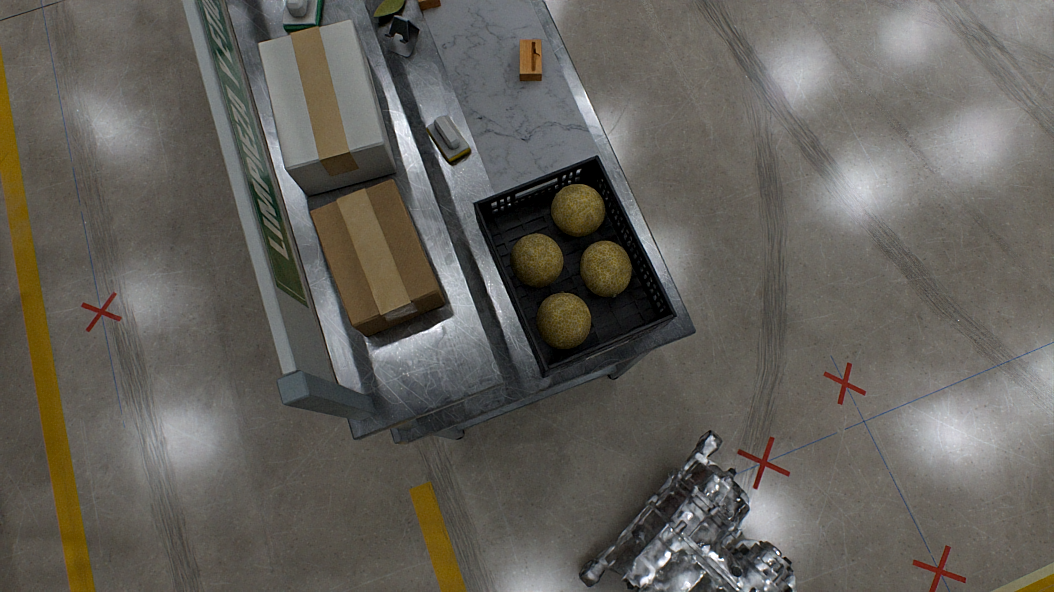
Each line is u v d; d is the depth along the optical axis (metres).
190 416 2.212
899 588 2.052
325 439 2.189
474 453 2.175
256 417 2.210
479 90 1.576
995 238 2.375
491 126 1.549
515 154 1.529
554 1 2.669
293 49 1.024
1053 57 2.587
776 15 2.646
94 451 2.181
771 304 2.311
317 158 0.971
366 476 2.156
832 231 2.386
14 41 2.632
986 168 2.453
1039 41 2.608
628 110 2.528
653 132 2.501
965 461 2.158
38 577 2.073
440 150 1.521
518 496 2.136
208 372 2.254
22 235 2.397
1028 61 2.582
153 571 2.077
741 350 2.266
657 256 1.461
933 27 2.628
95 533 2.109
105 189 2.447
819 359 2.256
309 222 1.061
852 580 2.060
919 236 2.379
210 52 0.792
